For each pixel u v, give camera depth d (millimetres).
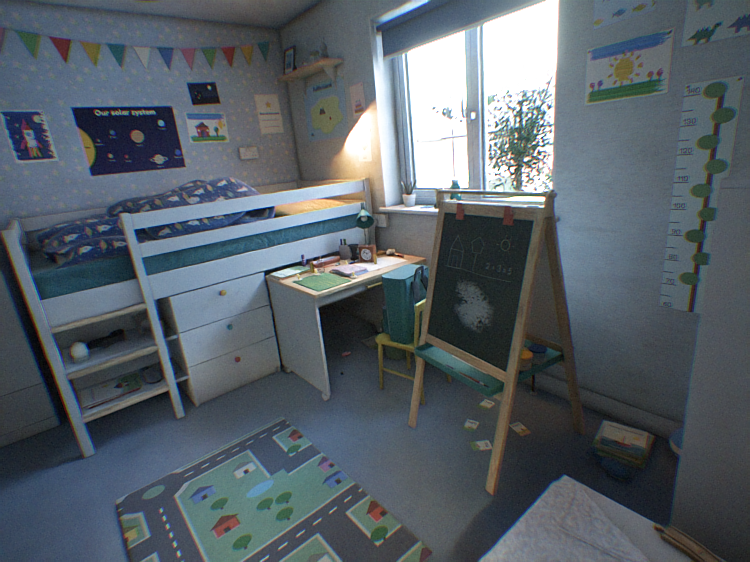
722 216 826
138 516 1666
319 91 3107
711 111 1413
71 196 2653
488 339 1630
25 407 2257
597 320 1916
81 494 1830
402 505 1601
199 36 2959
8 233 1739
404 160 2834
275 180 3510
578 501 988
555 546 887
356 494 1662
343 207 2806
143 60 2767
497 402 2171
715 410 925
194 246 2236
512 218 1522
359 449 1930
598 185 1758
